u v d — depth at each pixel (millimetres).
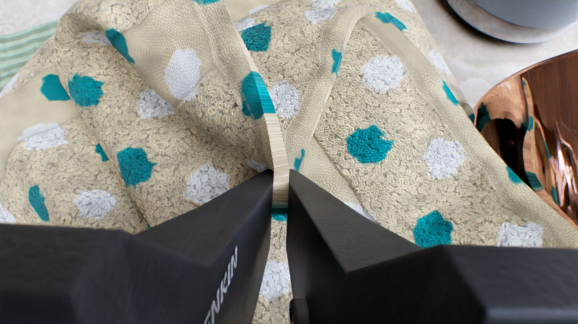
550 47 178
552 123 102
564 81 101
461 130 110
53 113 127
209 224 56
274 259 108
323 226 57
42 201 113
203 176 113
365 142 113
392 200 113
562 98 101
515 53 177
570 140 97
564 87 101
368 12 119
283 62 115
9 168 117
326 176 116
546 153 102
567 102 99
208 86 93
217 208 63
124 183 114
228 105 92
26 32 168
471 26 176
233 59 90
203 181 112
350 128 113
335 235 54
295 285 77
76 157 120
